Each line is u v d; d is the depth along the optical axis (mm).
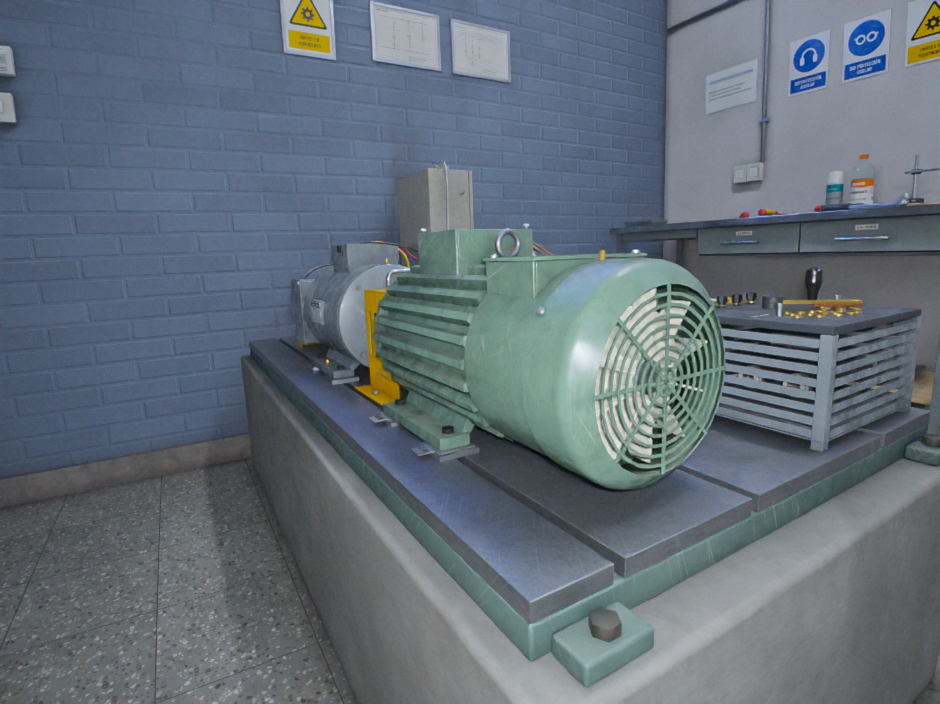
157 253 1814
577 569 448
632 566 468
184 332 1892
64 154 1637
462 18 2284
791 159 2440
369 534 678
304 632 1071
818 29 2258
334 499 831
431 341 733
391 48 2135
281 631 1075
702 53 2765
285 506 1342
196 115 1816
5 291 1607
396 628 627
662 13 2903
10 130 1557
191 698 905
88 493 1767
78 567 1320
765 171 2557
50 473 1727
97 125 1672
